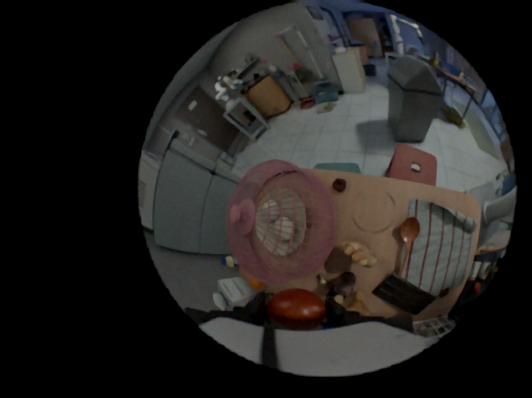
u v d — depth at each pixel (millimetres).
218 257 457
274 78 1351
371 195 269
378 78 1550
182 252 214
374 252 224
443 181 752
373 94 1393
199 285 151
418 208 217
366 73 1618
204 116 1194
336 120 1400
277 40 586
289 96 1822
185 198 281
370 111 1281
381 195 260
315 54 911
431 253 170
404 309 128
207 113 1232
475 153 589
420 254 182
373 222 247
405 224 208
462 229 147
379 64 1862
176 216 216
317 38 623
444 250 156
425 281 148
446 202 192
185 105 595
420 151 510
